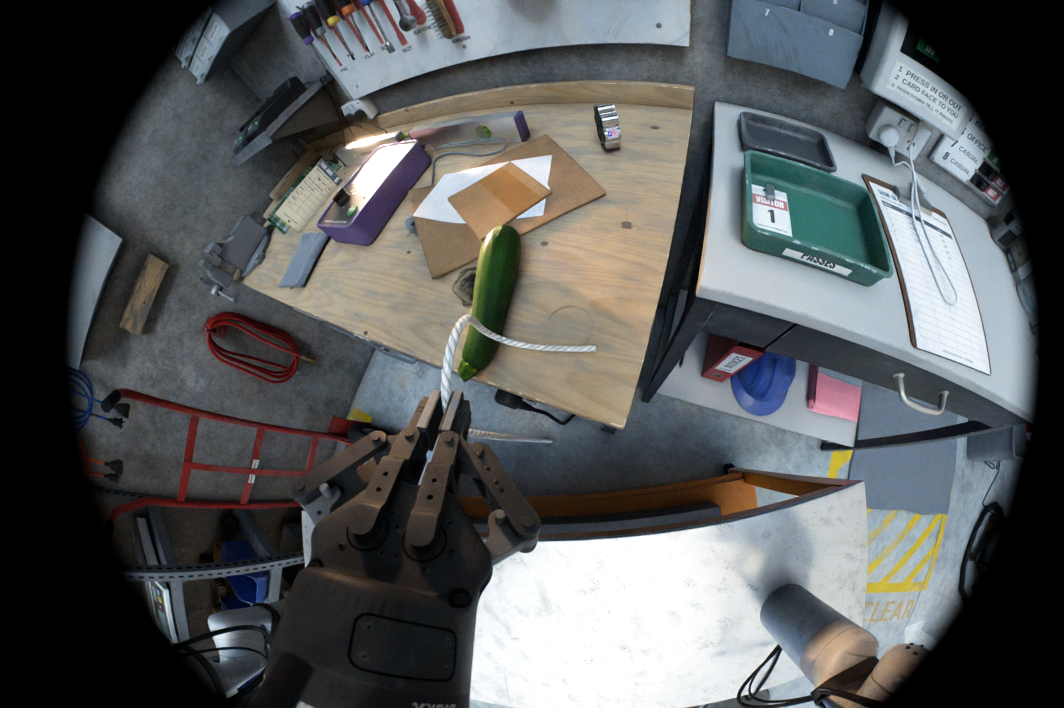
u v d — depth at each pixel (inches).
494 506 5.16
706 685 10.54
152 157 11.35
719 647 11.58
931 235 8.85
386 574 3.42
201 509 25.14
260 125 17.00
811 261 10.10
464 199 16.89
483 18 13.43
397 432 52.18
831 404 28.74
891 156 10.16
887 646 16.05
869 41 5.17
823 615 7.72
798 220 11.23
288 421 42.66
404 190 19.13
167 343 20.67
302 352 43.62
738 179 12.92
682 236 31.48
